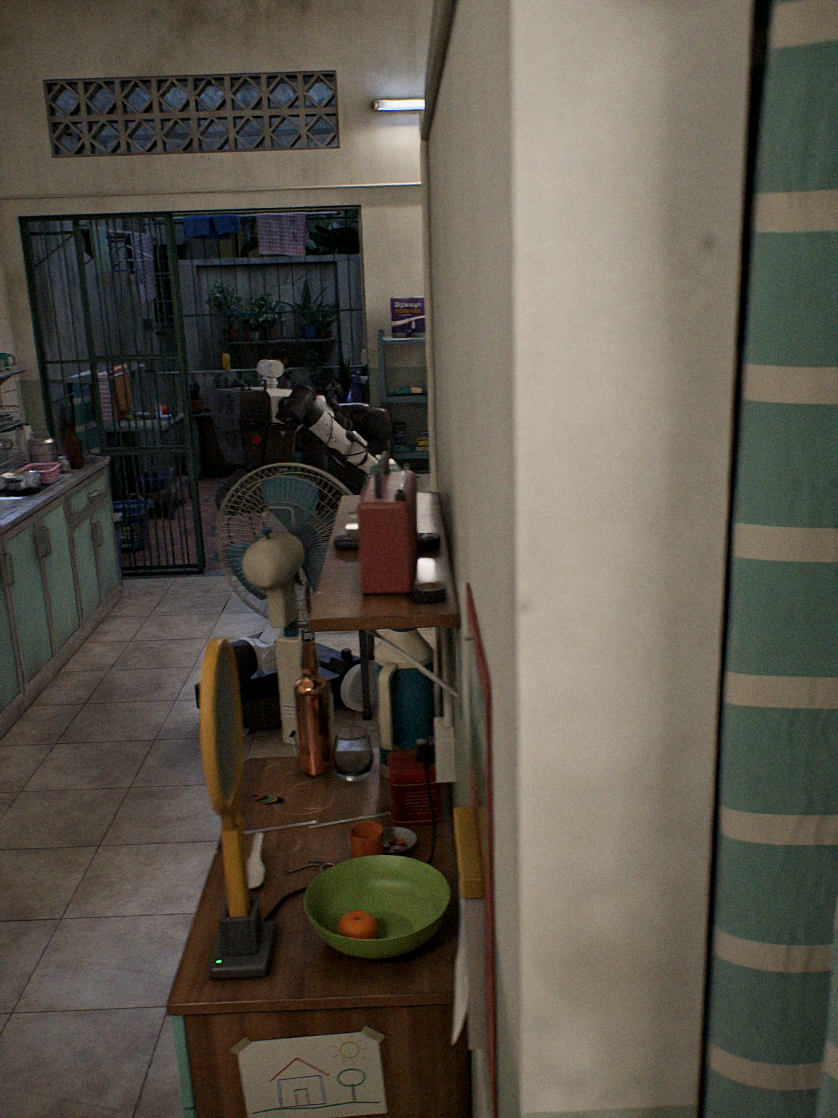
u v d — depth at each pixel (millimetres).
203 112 5719
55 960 2851
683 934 670
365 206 5862
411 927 1652
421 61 5660
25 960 2856
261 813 2030
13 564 4386
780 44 522
